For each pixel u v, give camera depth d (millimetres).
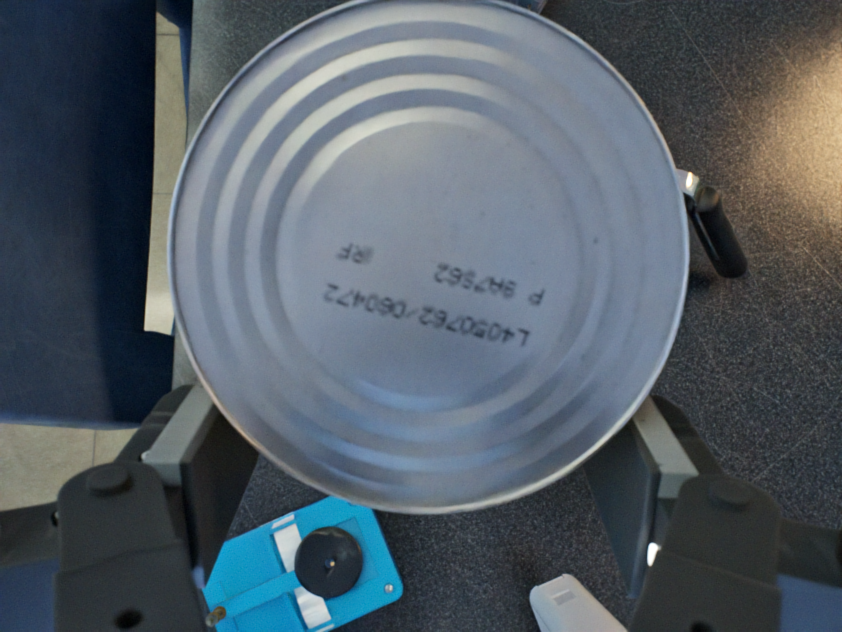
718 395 437
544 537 420
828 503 427
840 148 467
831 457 432
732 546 81
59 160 487
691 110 469
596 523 422
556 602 324
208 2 473
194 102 461
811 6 484
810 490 428
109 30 545
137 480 91
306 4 475
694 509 88
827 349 443
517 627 411
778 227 456
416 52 100
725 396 437
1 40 444
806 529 92
